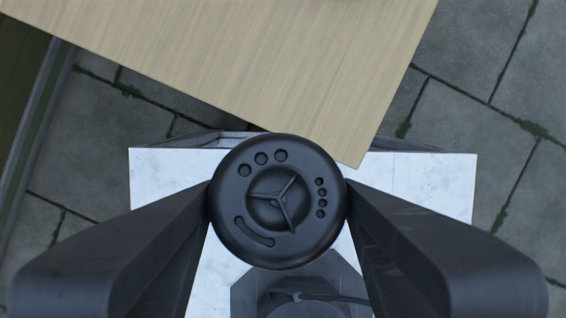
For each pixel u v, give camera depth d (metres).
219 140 1.174
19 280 0.071
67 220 1.345
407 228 0.095
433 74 1.313
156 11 0.464
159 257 0.094
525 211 1.387
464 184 0.573
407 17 0.473
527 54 1.312
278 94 0.482
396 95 1.319
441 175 0.570
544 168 1.368
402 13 0.473
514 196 1.379
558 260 1.417
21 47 0.996
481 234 0.089
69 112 1.296
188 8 0.465
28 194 1.329
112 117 1.303
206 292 0.584
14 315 0.069
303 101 0.484
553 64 1.318
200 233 0.129
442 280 0.073
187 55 0.473
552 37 1.306
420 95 1.326
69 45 1.202
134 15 0.464
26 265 0.074
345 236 0.579
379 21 0.473
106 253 0.081
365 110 0.487
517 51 1.309
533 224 1.395
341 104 0.486
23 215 1.338
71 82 1.283
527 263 0.074
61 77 1.241
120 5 0.462
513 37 1.302
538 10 1.292
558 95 1.334
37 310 0.069
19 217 1.339
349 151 0.494
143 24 0.466
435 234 0.090
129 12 0.463
